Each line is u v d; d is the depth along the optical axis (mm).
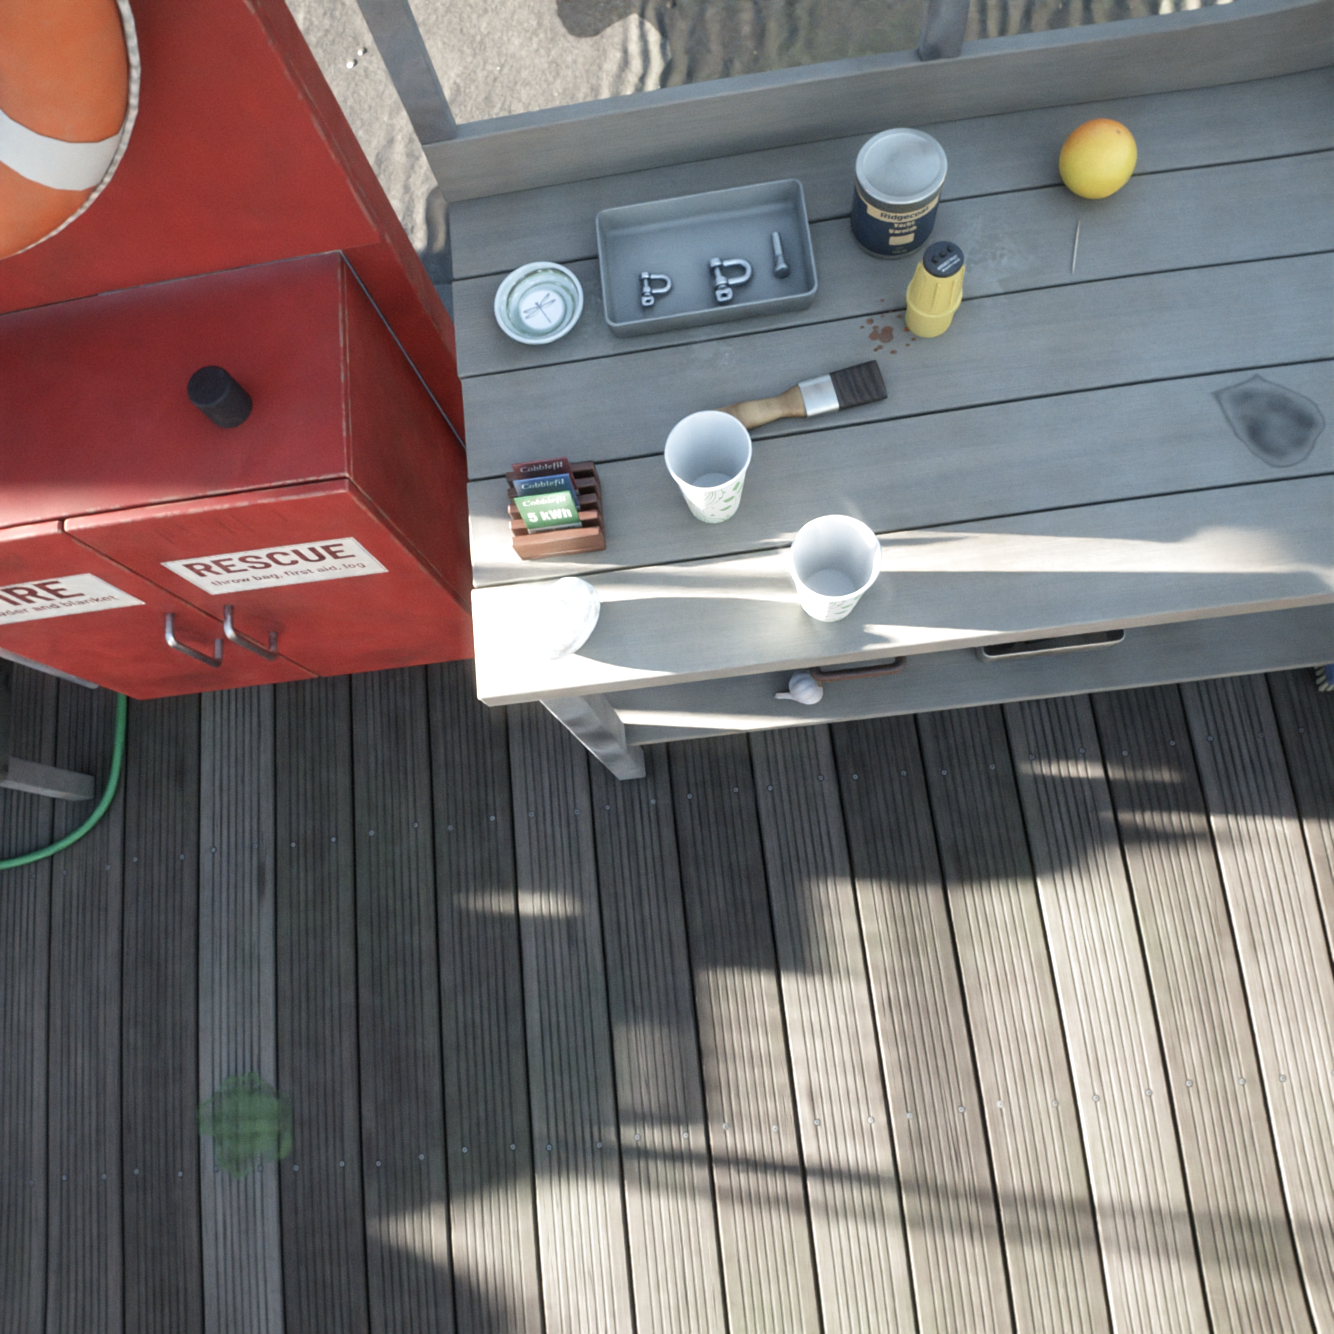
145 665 1636
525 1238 1699
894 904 1752
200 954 1873
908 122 1114
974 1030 1693
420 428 1420
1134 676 1538
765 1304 1634
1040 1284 1595
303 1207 1750
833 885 1771
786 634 1007
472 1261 1700
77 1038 1863
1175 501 992
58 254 1109
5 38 744
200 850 1919
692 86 1060
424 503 1392
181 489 1134
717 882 1794
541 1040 1768
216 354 1170
